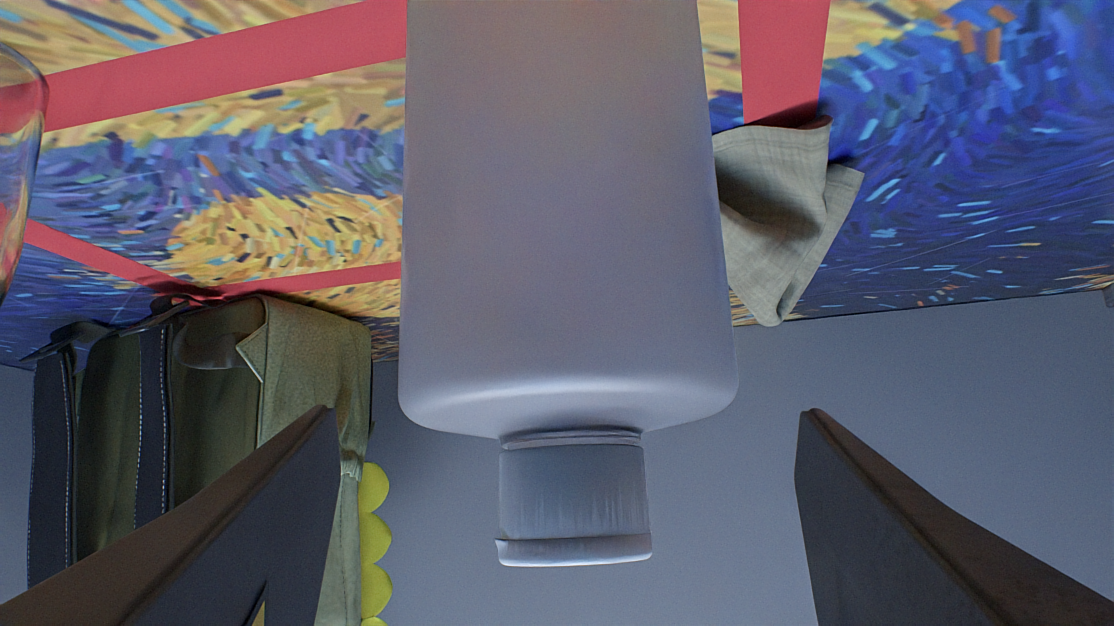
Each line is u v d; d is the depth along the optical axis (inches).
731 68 11.61
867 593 3.17
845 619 3.39
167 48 10.53
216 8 9.79
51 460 21.56
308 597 3.63
